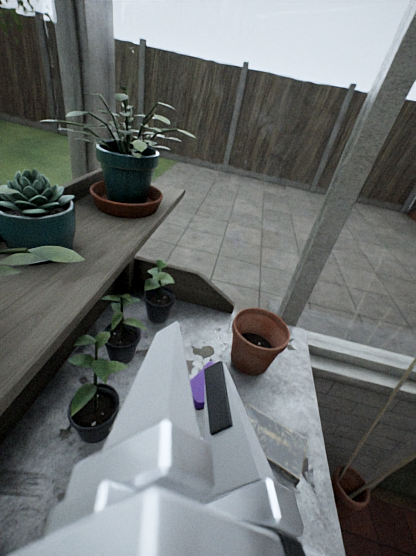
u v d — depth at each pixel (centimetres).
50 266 34.3
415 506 132.1
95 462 7.1
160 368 9.8
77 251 38.0
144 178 47.9
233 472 10.4
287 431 54.1
